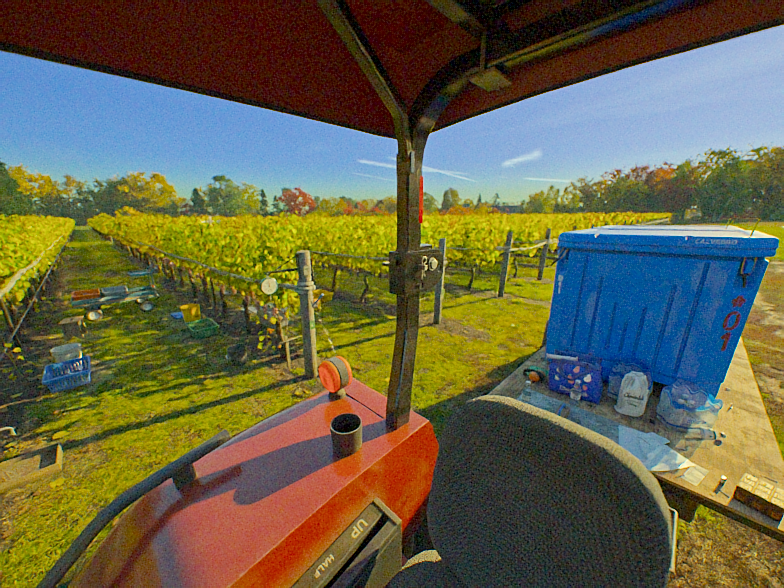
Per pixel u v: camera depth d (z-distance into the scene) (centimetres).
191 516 70.3
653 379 233.4
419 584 72.7
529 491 62.7
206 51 56.2
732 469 171.3
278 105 68.2
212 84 58.7
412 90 87.0
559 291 271.8
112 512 68.5
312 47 67.4
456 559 71.3
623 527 50.0
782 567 175.7
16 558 182.9
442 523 72.8
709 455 181.1
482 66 64.7
